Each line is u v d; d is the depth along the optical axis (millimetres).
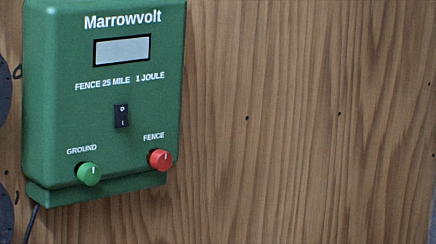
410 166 1909
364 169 1834
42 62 1312
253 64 1609
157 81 1411
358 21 1723
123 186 1444
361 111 1788
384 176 1872
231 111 1609
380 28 1759
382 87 1803
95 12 1322
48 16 1290
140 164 1432
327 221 1813
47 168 1348
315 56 1685
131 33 1364
